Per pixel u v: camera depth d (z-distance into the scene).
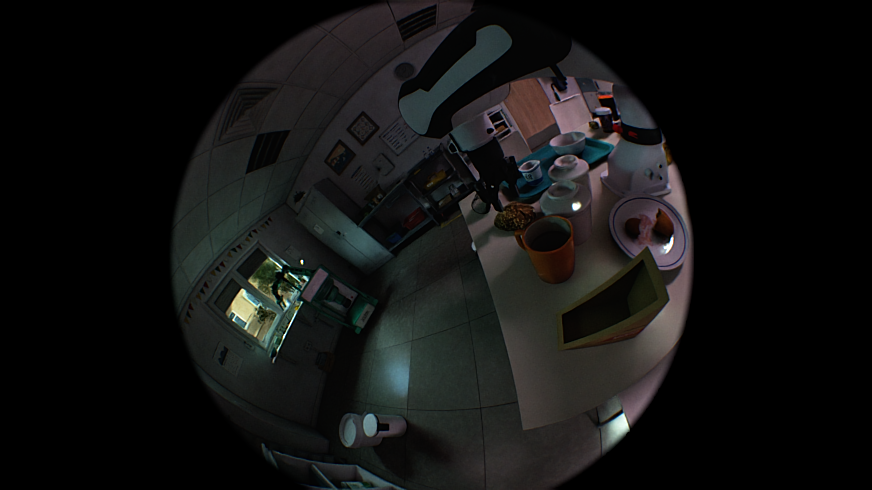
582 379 0.124
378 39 0.717
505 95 0.160
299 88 0.752
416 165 2.400
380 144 2.173
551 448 0.294
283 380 1.342
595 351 0.133
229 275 1.329
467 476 0.369
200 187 0.400
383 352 1.514
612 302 0.148
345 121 1.867
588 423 0.270
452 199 2.357
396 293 2.110
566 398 0.122
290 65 0.394
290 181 2.258
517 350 0.217
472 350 0.969
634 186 0.160
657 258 0.100
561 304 0.212
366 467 0.600
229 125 0.350
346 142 2.097
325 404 1.476
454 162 2.382
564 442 0.278
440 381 0.947
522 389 0.172
